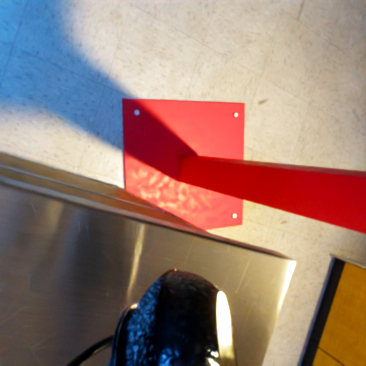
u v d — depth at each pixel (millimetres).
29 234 293
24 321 301
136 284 342
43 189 317
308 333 1785
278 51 1466
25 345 305
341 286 1656
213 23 1323
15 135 1090
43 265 302
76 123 1162
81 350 327
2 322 294
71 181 786
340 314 1620
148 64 1238
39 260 300
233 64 1384
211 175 1083
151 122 1260
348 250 1827
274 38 1449
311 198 698
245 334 410
